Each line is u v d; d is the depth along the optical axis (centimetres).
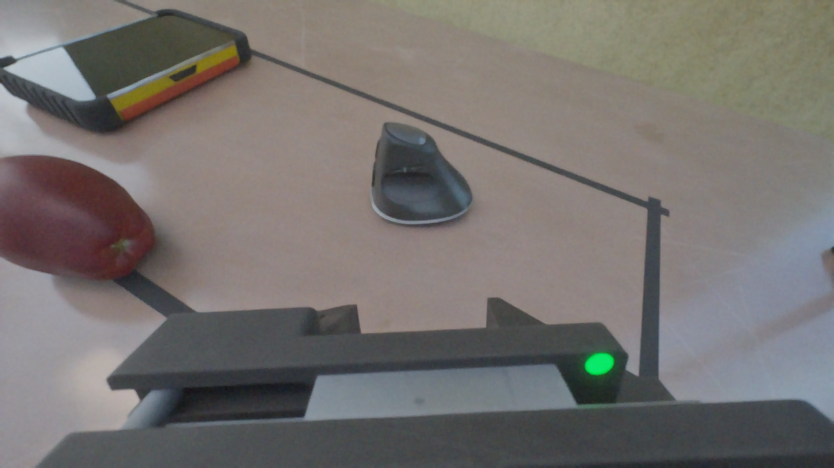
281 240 27.3
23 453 17.0
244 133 35.9
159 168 31.2
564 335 5.8
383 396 5.1
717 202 36.5
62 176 20.1
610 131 44.1
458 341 5.8
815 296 29.2
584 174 37.4
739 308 27.5
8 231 18.4
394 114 41.4
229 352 5.8
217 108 38.4
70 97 31.0
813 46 52.1
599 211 33.6
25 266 20.5
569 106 47.5
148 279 23.9
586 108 47.6
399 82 47.0
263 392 6.2
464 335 5.9
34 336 20.7
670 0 56.5
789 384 23.7
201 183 30.5
